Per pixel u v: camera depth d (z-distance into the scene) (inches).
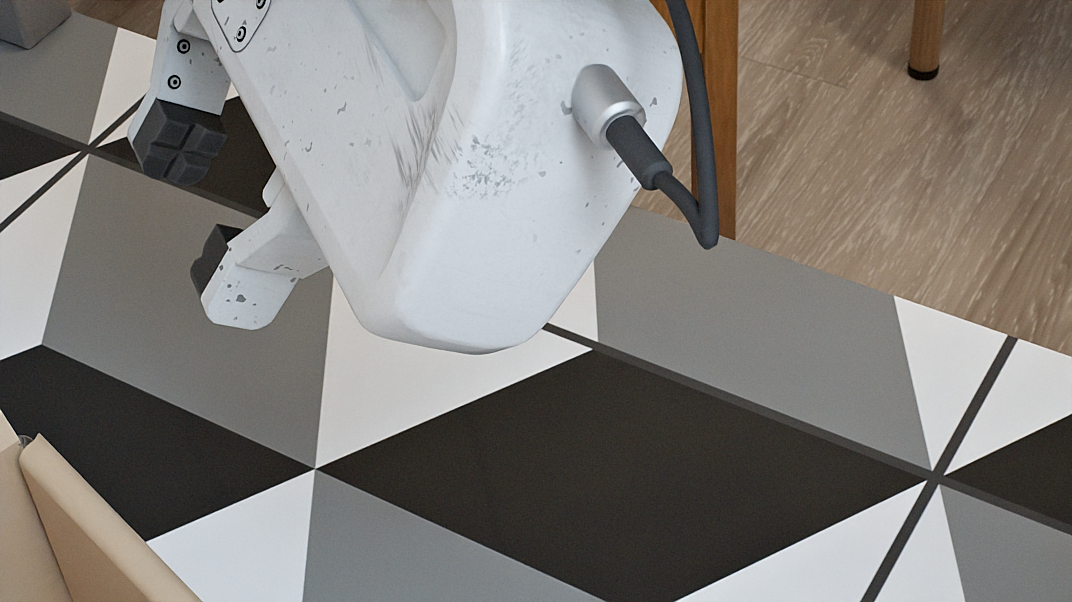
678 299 22.62
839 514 20.04
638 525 20.14
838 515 20.03
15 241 24.39
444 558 20.03
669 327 22.29
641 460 20.81
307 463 21.17
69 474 16.44
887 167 72.15
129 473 21.28
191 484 21.08
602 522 20.21
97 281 23.70
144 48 27.31
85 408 22.08
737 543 19.86
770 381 21.52
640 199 71.94
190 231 24.26
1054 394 21.03
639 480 20.60
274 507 20.74
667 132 13.41
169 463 21.34
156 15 83.62
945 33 78.03
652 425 21.17
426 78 13.44
